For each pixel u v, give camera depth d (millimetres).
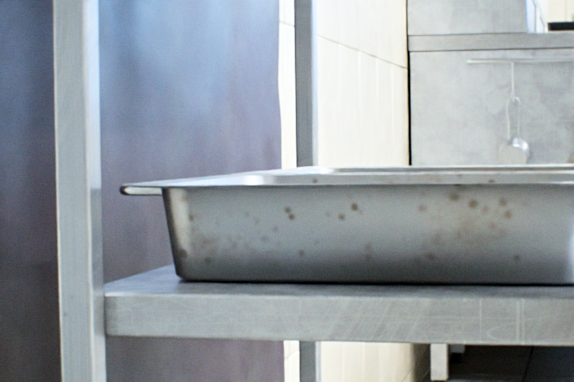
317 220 783
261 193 789
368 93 2582
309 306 739
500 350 3760
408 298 725
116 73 1207
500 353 3706
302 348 1356
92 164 749
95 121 754
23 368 999
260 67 1711
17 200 993
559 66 3019
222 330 752
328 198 779
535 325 708
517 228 754
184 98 1404
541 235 751
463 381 3286
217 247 803
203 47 1469
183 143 1401
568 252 750
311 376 1355
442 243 767
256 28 1694
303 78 1342
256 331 747
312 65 1340
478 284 770
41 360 1032
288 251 792
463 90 3076
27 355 1007
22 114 1003
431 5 3081
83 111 743
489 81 3060
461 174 989
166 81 1336
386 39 2809
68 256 749
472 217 760
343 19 2331
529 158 3046
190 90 1427
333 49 2240
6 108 973
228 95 1558
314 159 1345
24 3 1006
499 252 759
